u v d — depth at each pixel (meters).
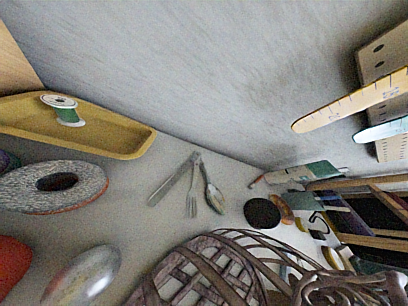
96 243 0.106
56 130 0.139
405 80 0.115
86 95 0.189
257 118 0.221
